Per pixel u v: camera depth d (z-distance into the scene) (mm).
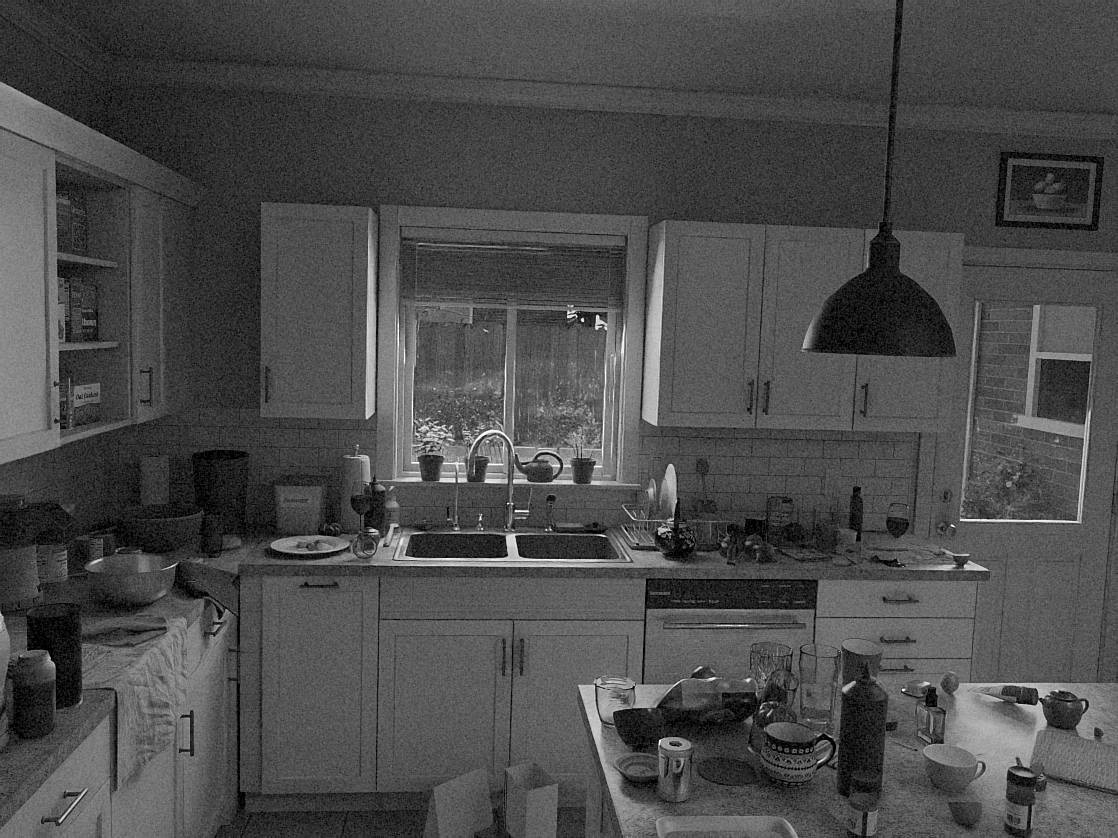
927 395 3649
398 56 3371
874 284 1607
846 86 3575
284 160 3644
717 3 2720
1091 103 3707
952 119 3851
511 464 3745
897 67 1624
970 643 3429
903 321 1559
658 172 3784
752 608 3342
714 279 3527
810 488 3965
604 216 3765
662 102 3733
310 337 3408
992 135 3899
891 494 4002
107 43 3329
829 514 3984
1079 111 3840
